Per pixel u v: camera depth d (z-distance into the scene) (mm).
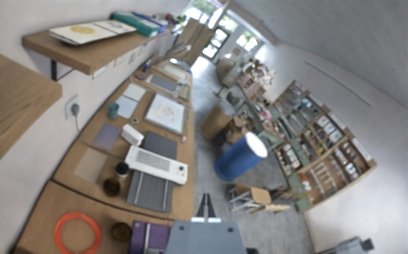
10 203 164
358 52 1683
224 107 2446
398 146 1178
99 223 393
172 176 685
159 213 579
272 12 3634
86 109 611
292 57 5010
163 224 533
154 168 657
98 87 655
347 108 2521
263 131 2530
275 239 1721
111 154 644
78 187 445
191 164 907
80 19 262
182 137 1040
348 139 2294
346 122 2473
